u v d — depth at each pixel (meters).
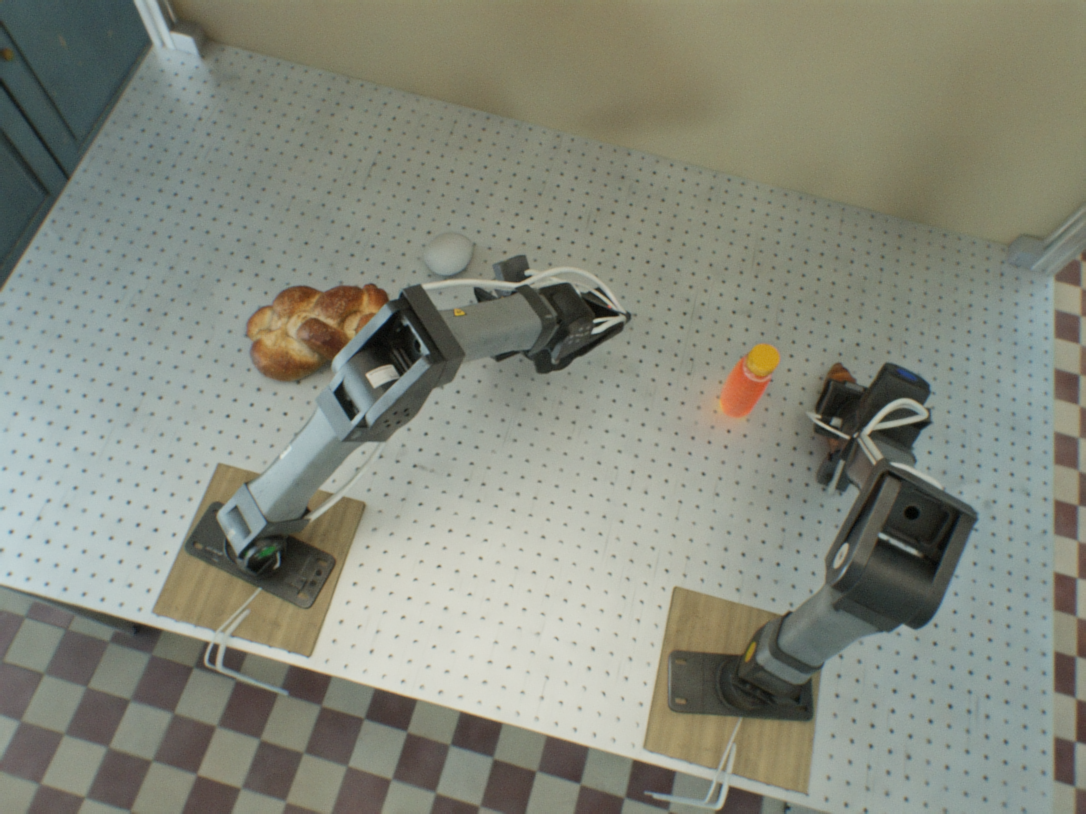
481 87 1.382
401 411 0.859
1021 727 1.093
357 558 1.111
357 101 1.417
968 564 1.176
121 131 1.354
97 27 2.111
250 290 1.267
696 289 1.322
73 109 2.109
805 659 0.884
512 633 1.089
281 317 1.182
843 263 1.364
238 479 1.129
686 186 1.401
